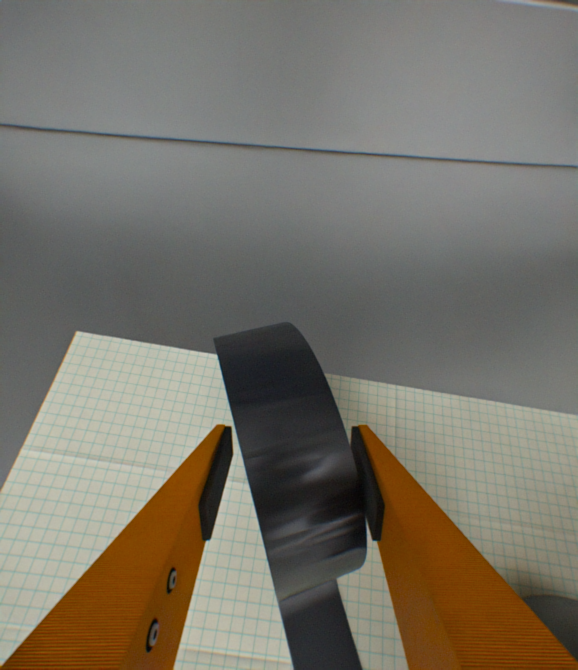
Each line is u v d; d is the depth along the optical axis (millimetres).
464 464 165
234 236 209
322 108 223
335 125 233
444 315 201
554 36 195
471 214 239
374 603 137
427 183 248
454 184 251
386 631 134
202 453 86
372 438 93
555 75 212
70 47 190
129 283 187
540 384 188
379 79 209
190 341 177
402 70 205
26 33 184
